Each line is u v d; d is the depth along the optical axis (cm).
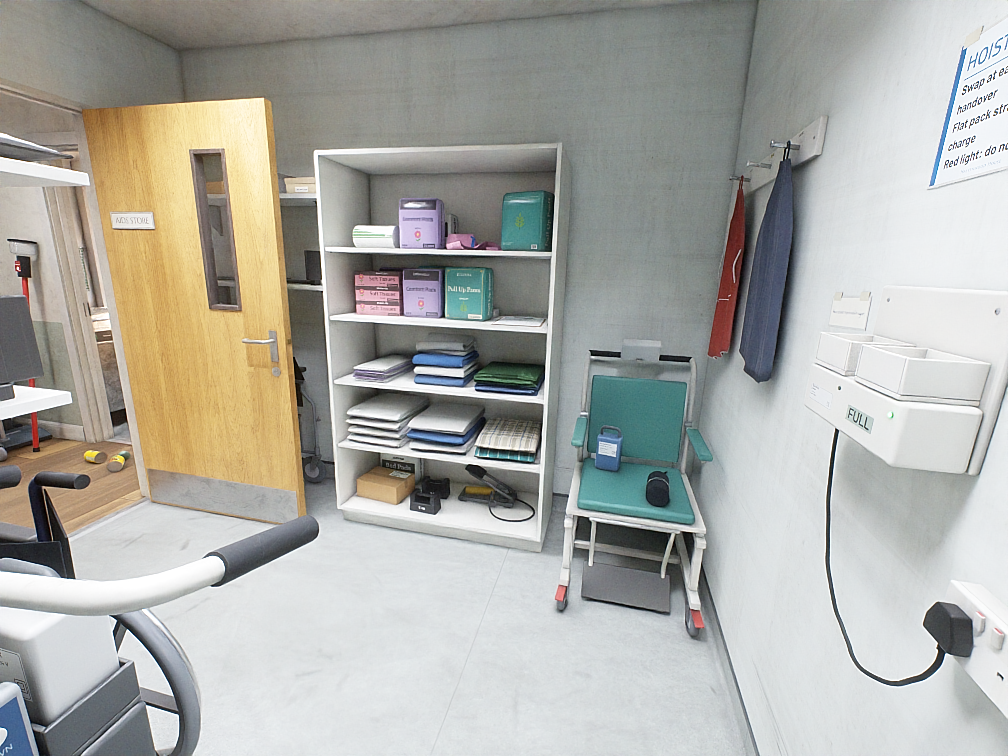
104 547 217.5
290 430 223.7
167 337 228.3
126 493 267.7
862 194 94.1
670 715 143.3
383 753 129.7
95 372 332.7
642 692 150.9
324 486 283.2
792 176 133.5
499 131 223.2
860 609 82.6
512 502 244.0
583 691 150.6
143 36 234.3
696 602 170.8
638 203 216.0
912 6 82.5
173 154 203.7
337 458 234.1
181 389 234.0
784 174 126.4
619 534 241.0
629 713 143.6
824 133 113.8
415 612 182.7
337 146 244.1
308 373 281.5
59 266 307.5
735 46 193.3
